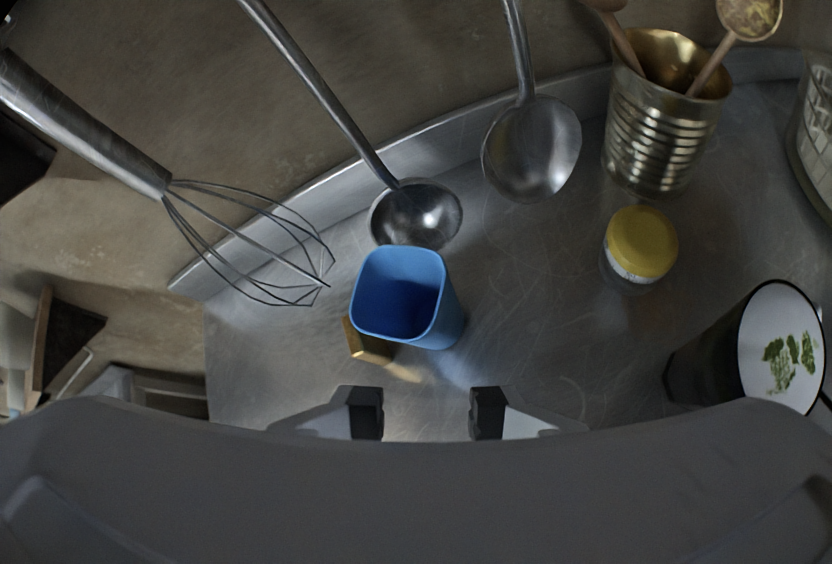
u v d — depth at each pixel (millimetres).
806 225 195
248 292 405
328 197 341
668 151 205
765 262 213
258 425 341
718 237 240
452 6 193
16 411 272
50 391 530
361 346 263
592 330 263
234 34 161
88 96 127
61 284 274
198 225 324
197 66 169
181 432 51
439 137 308
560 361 264
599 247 280
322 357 338
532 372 270
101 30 89
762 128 237
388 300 268
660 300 248
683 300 240
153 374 662
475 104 286
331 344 339
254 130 249
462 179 347
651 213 213
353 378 320
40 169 131
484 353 287
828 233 177
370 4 178
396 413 296
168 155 227
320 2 164
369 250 358
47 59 67
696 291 237
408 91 266
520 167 195
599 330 261
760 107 242
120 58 122
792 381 86
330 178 317
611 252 226
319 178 320
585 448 52
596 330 261
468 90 280
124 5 86
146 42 125
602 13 127
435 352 302
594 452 51
